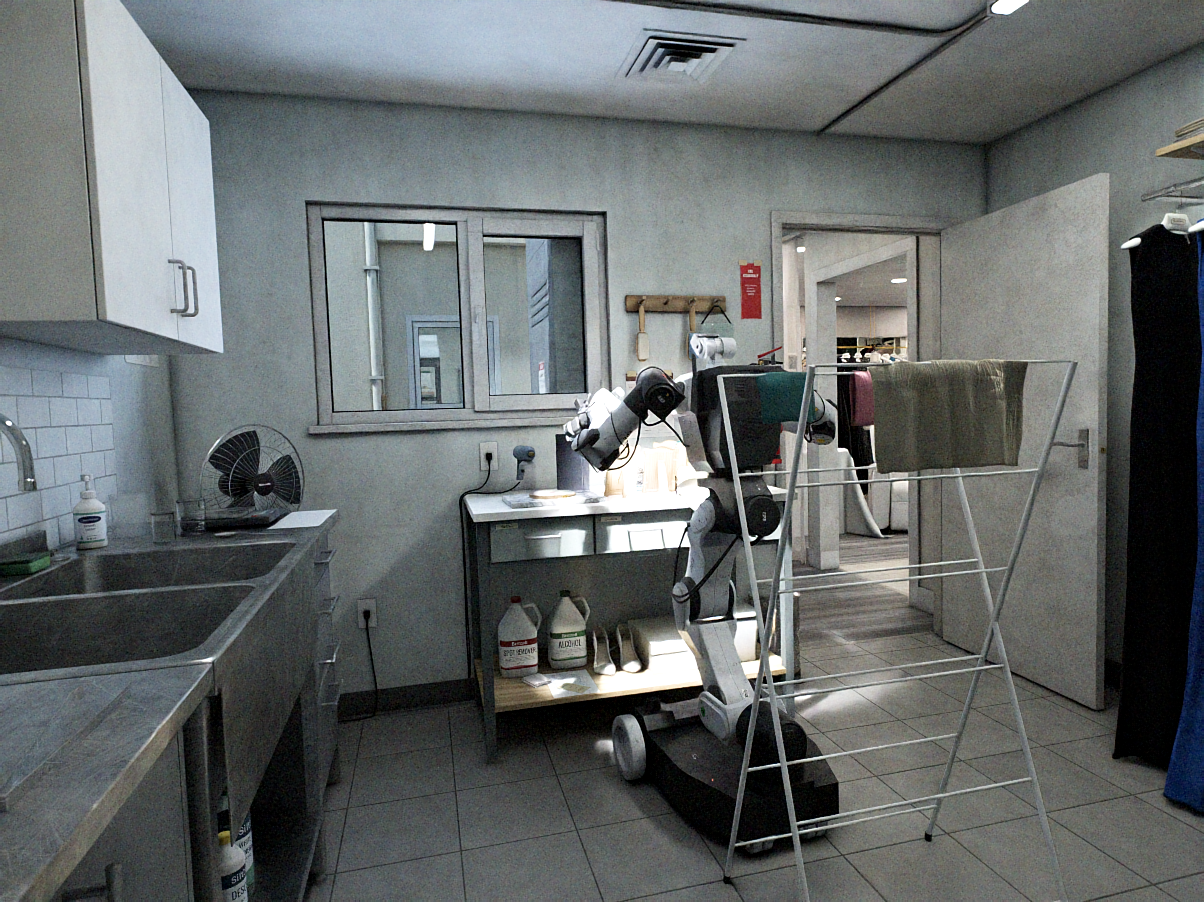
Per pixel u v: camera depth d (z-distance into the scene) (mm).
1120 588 2974
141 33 1663
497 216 3028
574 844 2041
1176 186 2309
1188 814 2094
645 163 3130
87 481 1784
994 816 2113
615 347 3137
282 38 2348
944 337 3522
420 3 2171
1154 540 2309
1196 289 2317
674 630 2908
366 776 2458
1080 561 2812
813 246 5141
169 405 2685
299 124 2780
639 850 2005
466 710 2971
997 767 2389
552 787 2350
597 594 3173
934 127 3308
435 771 2478
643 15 2277
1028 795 2218
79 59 1377
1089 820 2079
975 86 2880
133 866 770
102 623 1335
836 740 2612
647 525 2603
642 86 2786
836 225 3374
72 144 1379
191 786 966
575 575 3143
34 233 1371
